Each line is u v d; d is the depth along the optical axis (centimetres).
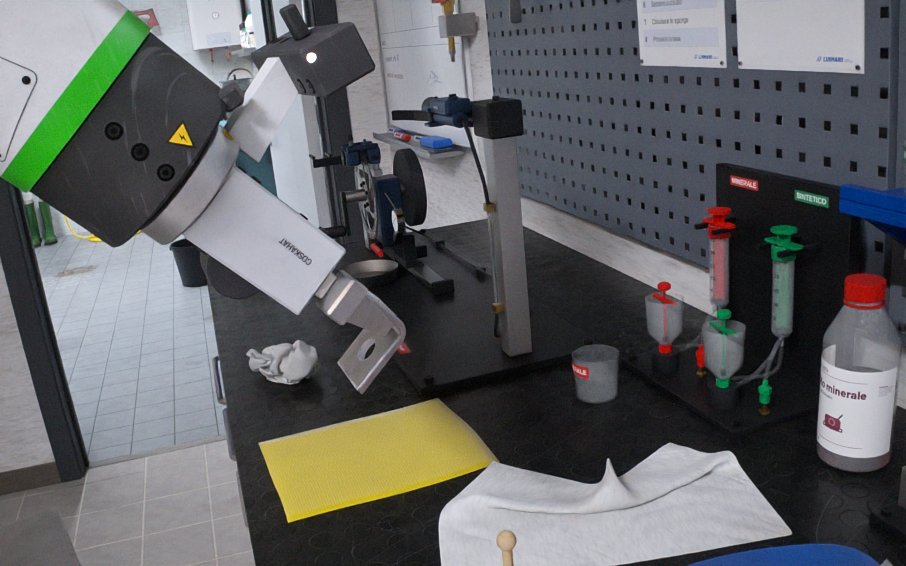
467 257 145.5
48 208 660.2
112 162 35.5
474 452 79.8
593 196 134.3
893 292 76.0
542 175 152.5
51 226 664.0
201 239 39.8
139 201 36.6
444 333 110.1
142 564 214.2
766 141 90.3
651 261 124.5
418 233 163.0
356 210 273.0
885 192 62.0
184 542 223.4
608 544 63.0
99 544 224.9
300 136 290.0
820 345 82.3
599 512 67.2
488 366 97.9
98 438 293.1
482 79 178.8
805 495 66.2
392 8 233.4
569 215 149.6
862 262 79.4
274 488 76.8
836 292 78.7
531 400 90.0
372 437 84.9
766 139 90.3
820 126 81.6
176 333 401.9
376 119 269.0
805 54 81.3
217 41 654.1
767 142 90.2
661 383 88.7
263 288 41.8
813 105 81.9
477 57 179.2
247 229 40.7
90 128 34.6
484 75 177.2
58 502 249.5
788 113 85.9
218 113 38.4
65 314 453.2
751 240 90.6
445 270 139.0
